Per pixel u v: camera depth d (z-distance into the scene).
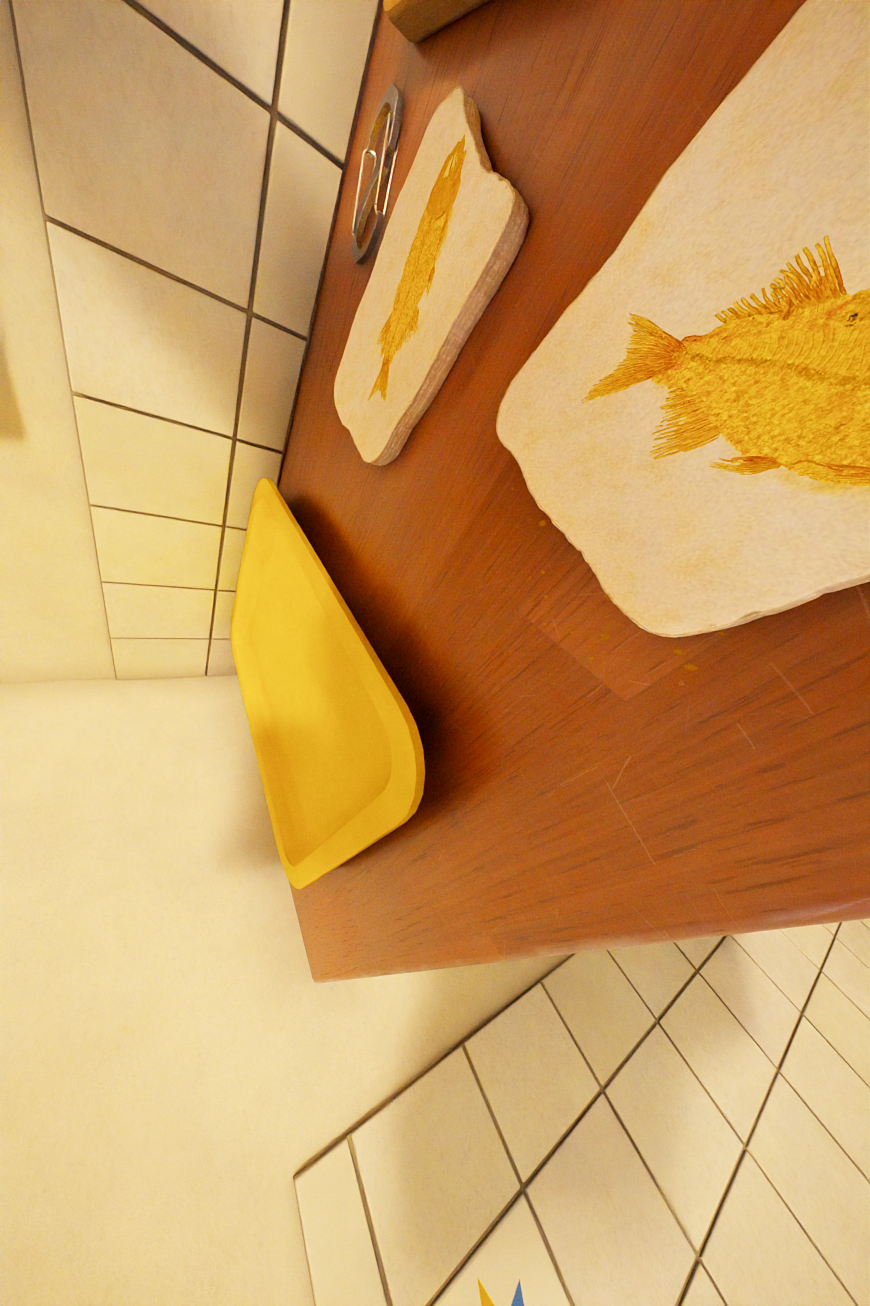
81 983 0.274
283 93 0.196
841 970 0.514
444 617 0.158
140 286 0.231
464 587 0.148
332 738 0.253
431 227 0.144
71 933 0.292
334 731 0.250
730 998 0.427
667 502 0.081
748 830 0.078
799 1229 0.296
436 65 0.154
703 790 0.084
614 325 0.089
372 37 0.196
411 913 0.185
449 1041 0.318
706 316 0.074
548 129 0.112
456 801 0.155
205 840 0.377
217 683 0.547
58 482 0.301
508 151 0.125
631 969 0.415
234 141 0.202
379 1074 0.289
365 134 0.203
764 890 0.076
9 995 0.258
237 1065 0.268
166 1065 0.257
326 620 0.256
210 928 0.323
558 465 0.102
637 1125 0.312
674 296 0.079
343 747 0.238
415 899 0.182
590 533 0.095
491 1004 0.350
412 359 0.157
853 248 0.059
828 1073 0.398
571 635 0.110
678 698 0.088
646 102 0.090
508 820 0.132
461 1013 0.336
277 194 0.222
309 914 0.315
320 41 0.188
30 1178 0.210
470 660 0.146
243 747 0.477
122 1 0.165
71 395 0.260
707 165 0.073
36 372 0.248
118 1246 0.203
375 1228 0.232
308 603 0.285
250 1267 0.211
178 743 0.451
